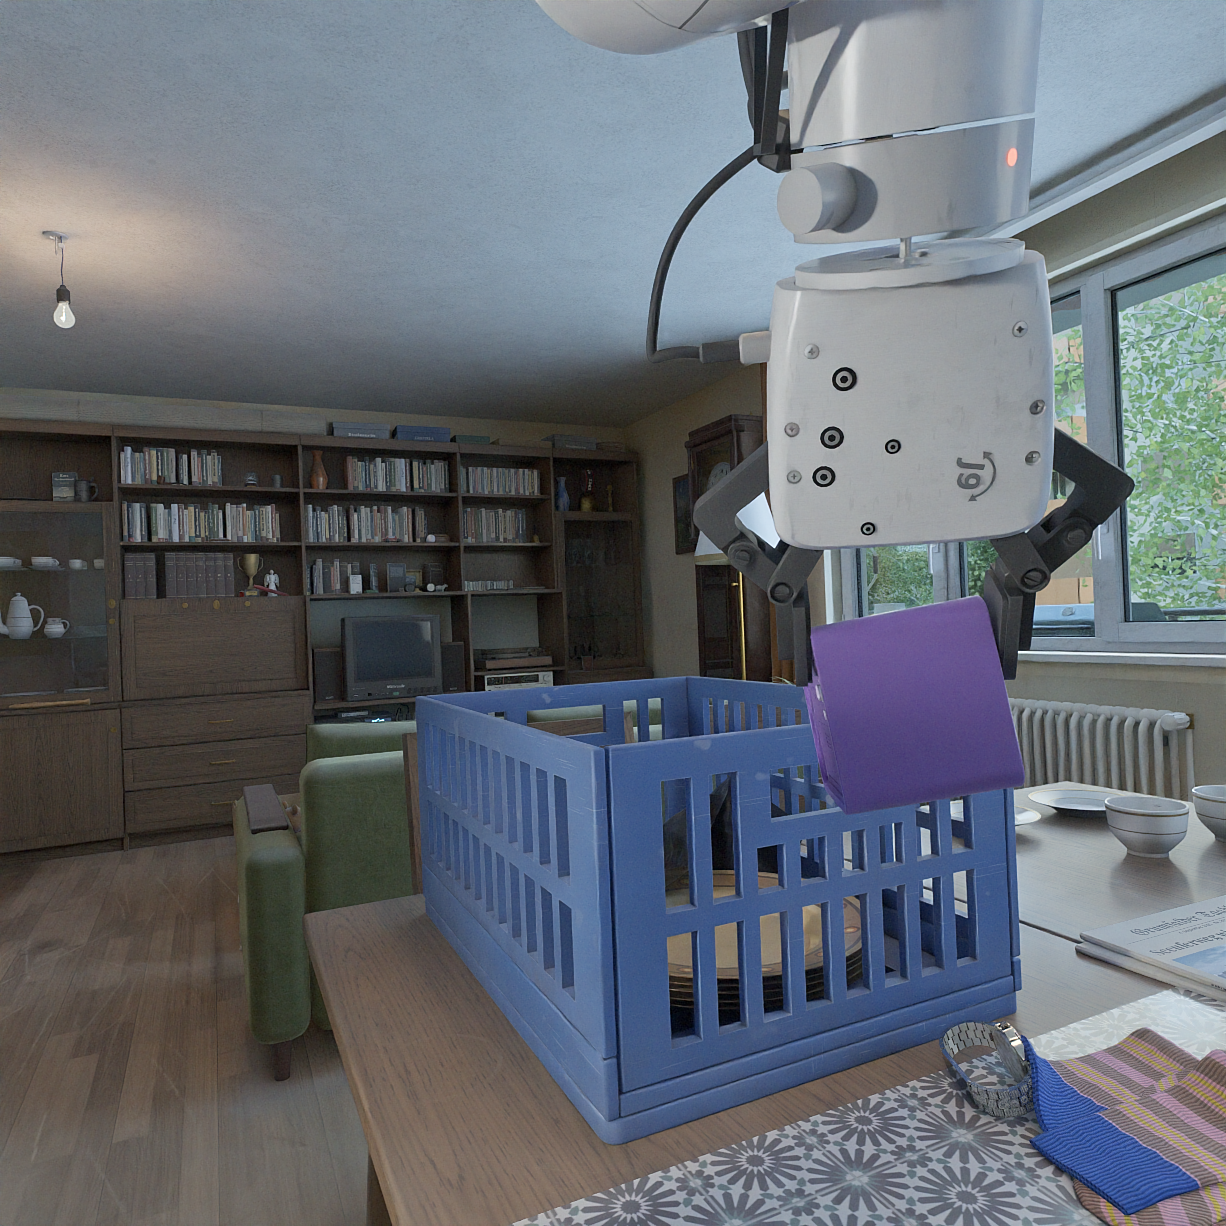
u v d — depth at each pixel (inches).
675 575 212.28
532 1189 18.37
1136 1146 18.33
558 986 22.12
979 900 24.81
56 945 116.84
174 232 111.06
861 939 23.35
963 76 9.43
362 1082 23.00
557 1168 19.04
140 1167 67.13
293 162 95.61
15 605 169.10
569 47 78.27
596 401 205.65
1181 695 102.26
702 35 9.29
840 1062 22.52
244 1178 65.26
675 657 213.69
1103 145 98.84
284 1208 61.68
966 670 13.51
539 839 23.13
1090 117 93.00
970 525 12.41
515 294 136.62
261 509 186.74
